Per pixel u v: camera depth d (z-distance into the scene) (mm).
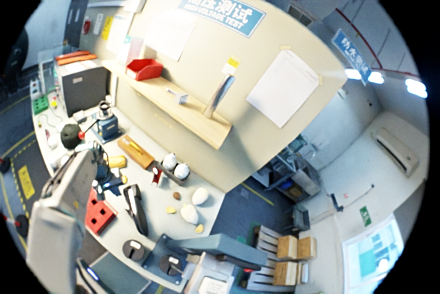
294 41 328
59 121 496
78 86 515
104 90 771
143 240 449
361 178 1161
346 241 800
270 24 327
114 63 490
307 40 301
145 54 574
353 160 1515
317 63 331
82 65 491
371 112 1190
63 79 371
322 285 560
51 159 300
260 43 387
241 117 583
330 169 2054
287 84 431
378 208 575
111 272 439
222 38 427
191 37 461
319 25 1031
